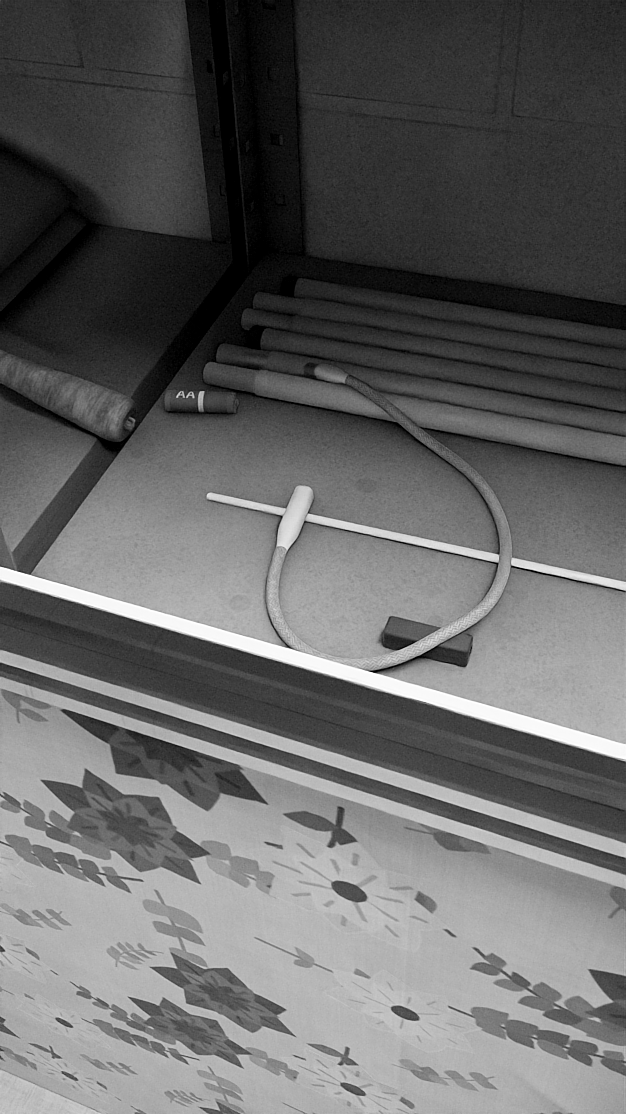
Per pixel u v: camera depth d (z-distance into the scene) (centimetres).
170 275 86.8
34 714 48.4
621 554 63.0
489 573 62.3
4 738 51.4
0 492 68.7
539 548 63.6
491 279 85.2
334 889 49.5
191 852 52.5
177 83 82.8
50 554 64.6
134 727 39.4
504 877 42.9
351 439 71.3
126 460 70.5
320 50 77.0
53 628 40.3
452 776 34.5
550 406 70.3
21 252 83.2
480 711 36.3
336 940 53.4
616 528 64.6
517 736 35.5
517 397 71.0
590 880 40.7
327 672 37.8
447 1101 63.7
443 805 35.9
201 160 86.6
